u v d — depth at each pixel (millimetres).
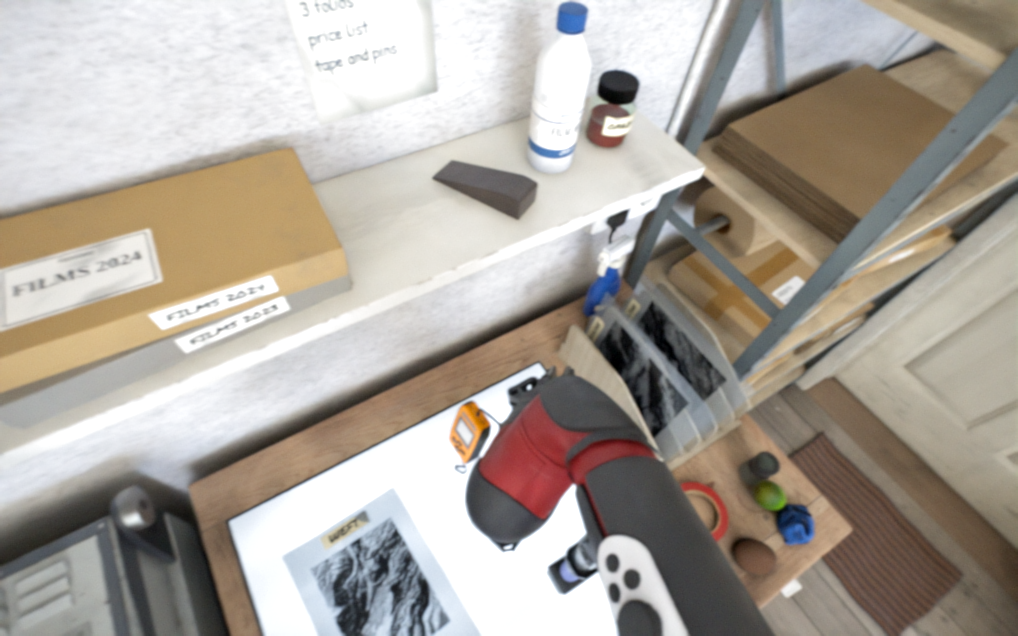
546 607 830
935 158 631
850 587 1709
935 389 1833
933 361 1796
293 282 471
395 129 634
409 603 821
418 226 598
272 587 821
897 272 1327
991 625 1681
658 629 296
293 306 507
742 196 908
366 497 909
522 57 653
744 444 1011
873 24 1056
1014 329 1550
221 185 502
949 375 1769
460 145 685
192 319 447
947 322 1700
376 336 951
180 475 954
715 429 947
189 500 1038
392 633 797
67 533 903
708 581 310
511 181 605
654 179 672
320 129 581
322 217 487
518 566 862
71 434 447
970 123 588
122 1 408
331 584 829
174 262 446
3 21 381
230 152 546
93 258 442
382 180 638
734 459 992
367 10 508
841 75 1043
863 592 1706
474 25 585
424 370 1154
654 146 711
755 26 856
